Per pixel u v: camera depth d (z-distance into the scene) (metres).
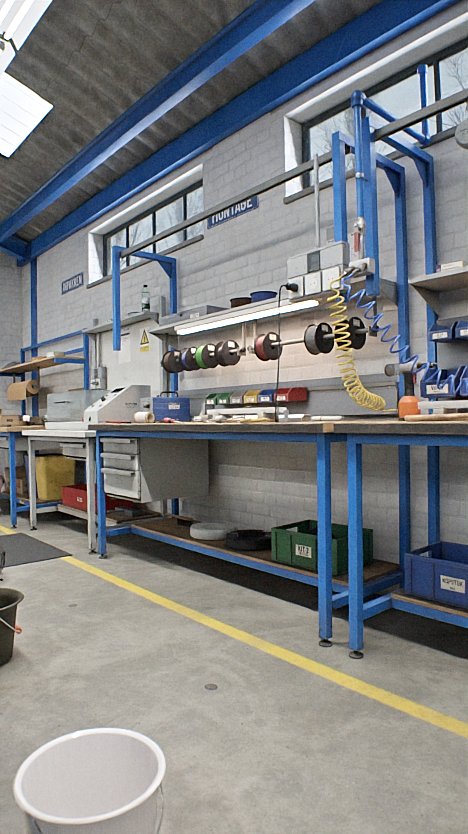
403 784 1.285
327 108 3.090
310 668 1.931
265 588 2.871
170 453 3.369
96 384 4.717
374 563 2.595
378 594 2.730
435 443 1.750
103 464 3.555
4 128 4.264
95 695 1.755
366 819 1.170
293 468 3.160
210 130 3.578
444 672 1.865
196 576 3.114
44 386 5.977
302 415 2.613
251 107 3.271
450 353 2.337
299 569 2.522
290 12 2.554
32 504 4.481
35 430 4.336
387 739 1.478
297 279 2.296
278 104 3.163
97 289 4.982
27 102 3.996
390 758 1.391
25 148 4.419
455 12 2.339
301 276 2.291
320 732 1.524
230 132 3.480
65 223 5.343
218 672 1.914
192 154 3.771
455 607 1.963
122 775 1.093
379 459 2.714
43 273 5.967
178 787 1.295
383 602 2.112
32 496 4.482
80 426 3.893
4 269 6.330
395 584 2.442
